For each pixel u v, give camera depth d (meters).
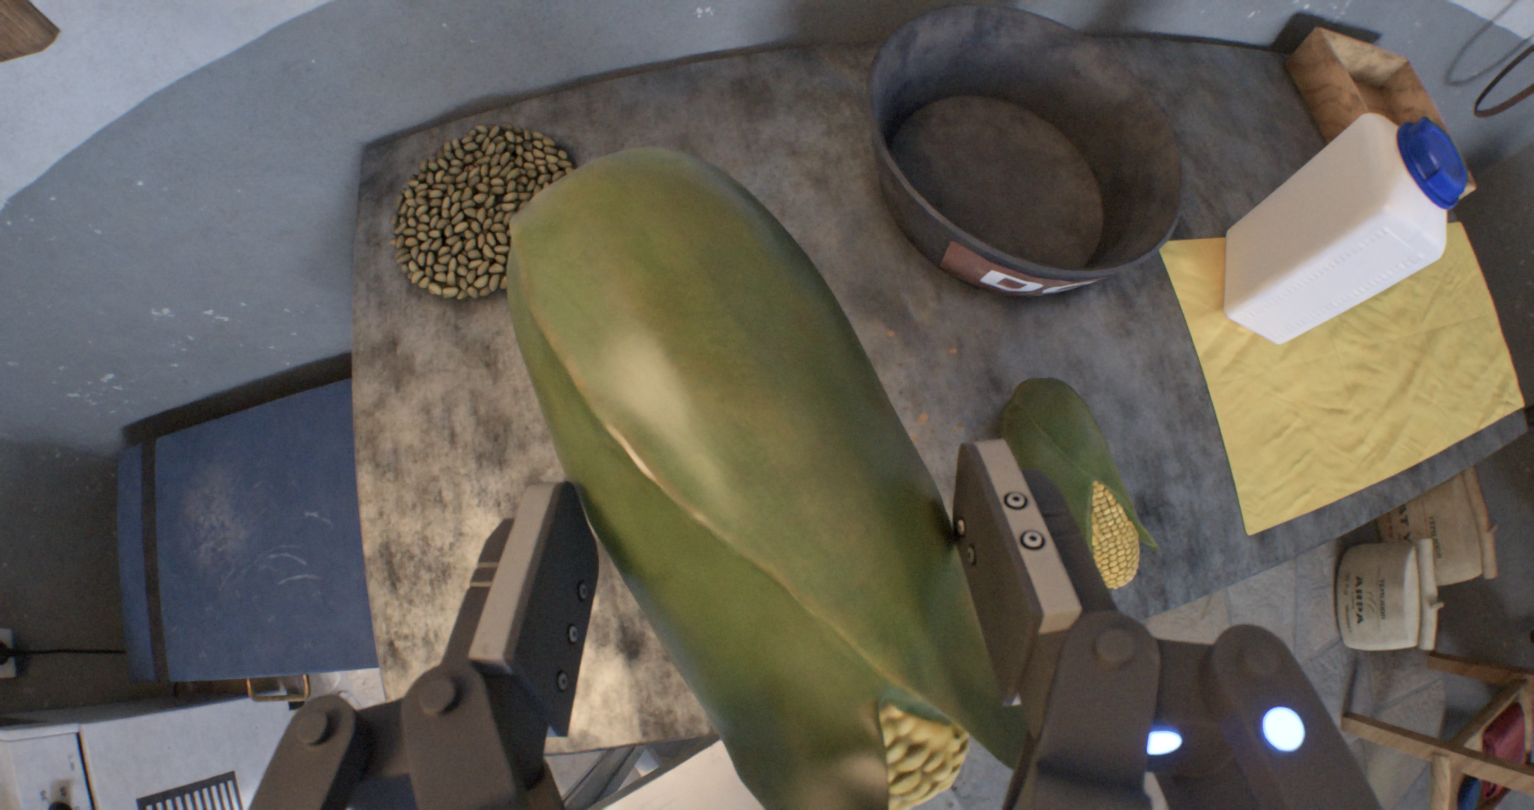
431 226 0.440
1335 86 0.431
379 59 0.404
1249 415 0.412
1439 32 0.417
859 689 0.092
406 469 0.419
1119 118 0.406
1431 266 0.440
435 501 0.414
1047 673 0.071
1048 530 0.088
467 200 0.443
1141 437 0.412
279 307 0.695
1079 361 0.424
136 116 0.342
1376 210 0.254
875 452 0.100
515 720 0.078
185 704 0.808
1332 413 0.410
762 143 0.464
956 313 0.433
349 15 0.353
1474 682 0.939
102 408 0.769
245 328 0.713
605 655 0.392
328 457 0.809
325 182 0.517
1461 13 0.370
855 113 0.469
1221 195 0.453
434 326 0.440
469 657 0.078
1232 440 0.409
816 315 0.105
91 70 0.278
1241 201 0.453
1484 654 0.916
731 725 0.102
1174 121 0.470
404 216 0.449
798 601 0.092
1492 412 0.404
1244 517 0.396
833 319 0.108
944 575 0.104
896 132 0.458
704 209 0.103
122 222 0.440
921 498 0.103
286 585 0.772
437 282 0.436
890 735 0.095
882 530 0.095
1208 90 0.479
